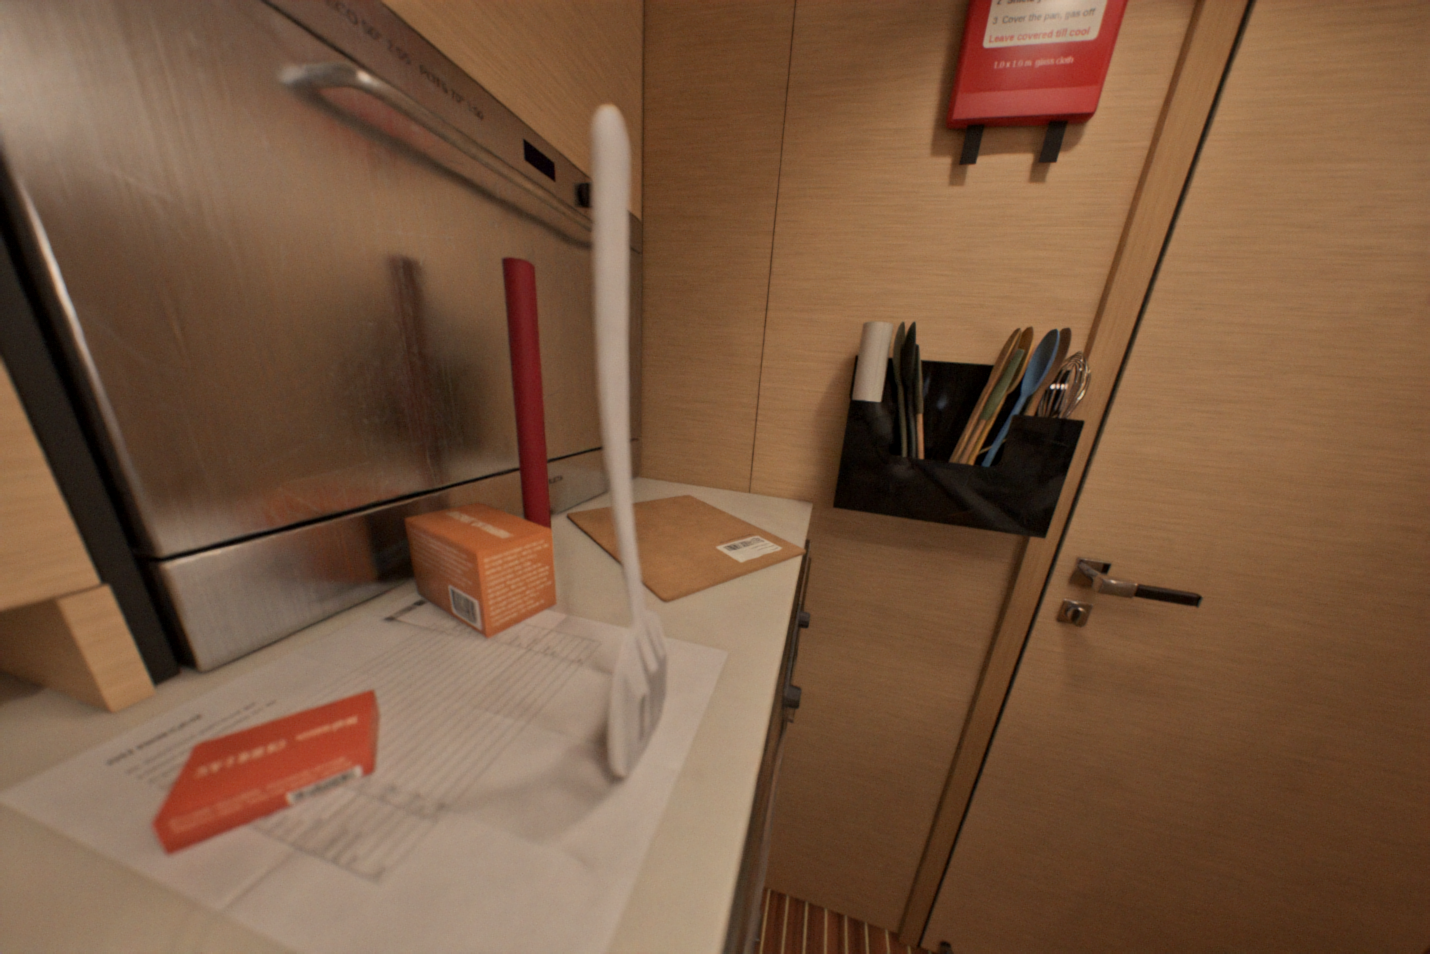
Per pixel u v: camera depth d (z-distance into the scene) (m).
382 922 0.151
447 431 0.385
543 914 0.157
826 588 0.787
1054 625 0.688
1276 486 0.564
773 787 0.295
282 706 0.237
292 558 0.286
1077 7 0.475
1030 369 0.593
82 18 0.182
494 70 0.384
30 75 0.173
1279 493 0.565
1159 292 0.537
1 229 0.182
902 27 0.537
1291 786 0.668
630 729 0.192
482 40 0.368
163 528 0.226
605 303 0.148
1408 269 0.478
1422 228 0.466
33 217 0.178
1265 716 0.648
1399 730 0.609
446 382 0.377
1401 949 0.699
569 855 0.177
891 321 0.635
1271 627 0.612
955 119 0.530
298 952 0.142
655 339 0.733
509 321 0.362
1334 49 0.446
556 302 0.503
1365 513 0.549
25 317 0.188
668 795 0.206
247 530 0.259
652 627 0.204
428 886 0.163
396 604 0.341
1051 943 0.874
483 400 0.419
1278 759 0.662
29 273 0.186
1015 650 0.715
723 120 0.614
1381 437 0.524
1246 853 0.717
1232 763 0.681
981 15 0.496
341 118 0.275
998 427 0.634
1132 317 0.550
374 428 0.323
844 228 0.616
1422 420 0.510
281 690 0.248
